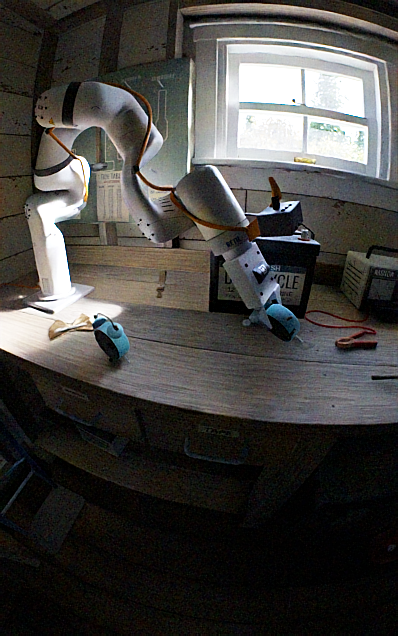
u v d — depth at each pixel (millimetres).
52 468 846
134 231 997
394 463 478
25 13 362
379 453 528
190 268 894
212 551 581
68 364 402
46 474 707
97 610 263
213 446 392
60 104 291
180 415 343
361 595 246
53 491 729
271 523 684
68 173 509
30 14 384
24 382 980
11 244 868
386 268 547
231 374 404
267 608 314
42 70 662
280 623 235
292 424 304
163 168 768
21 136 758
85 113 294
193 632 228
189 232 949
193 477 745
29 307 600
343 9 350
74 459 752
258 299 368
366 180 670
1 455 739
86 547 527
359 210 761
